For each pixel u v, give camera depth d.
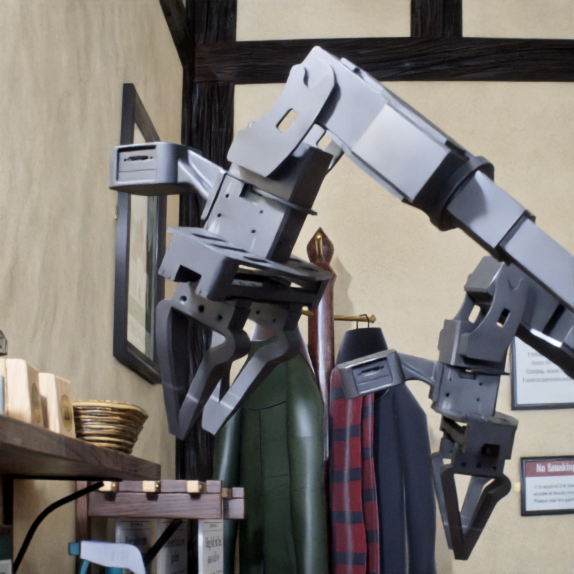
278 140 0.608
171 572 1.781
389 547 2.368
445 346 0.840
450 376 0.833
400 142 0.557
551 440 2.734
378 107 0.589
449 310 2.819
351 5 3.012
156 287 2.378
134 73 2.187
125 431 1.242
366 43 2.967
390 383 0.827
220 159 2.924
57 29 1.573
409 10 3.000
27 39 1.417
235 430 2.386
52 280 1.557
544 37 2.963
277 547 2.235
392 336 2.813
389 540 2.372
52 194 1.559
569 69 2.923
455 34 2.967
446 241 2.857
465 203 0.562
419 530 2.373
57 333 1.580
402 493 2.402
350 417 2.342
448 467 0.806
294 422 2.214
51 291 1.550
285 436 2.270
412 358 0.846
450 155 0.549
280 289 0.642
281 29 3.007
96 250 1.845
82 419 1.199
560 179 2.875
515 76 2.926
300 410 2.219
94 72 1.825
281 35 3.003
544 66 2.928
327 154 0.630
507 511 2.703
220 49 2.987
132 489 1.654
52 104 1.555
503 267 0.825
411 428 2.420
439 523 2.707
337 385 2.391
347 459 2.331
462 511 0.867
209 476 2.751
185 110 2.846
